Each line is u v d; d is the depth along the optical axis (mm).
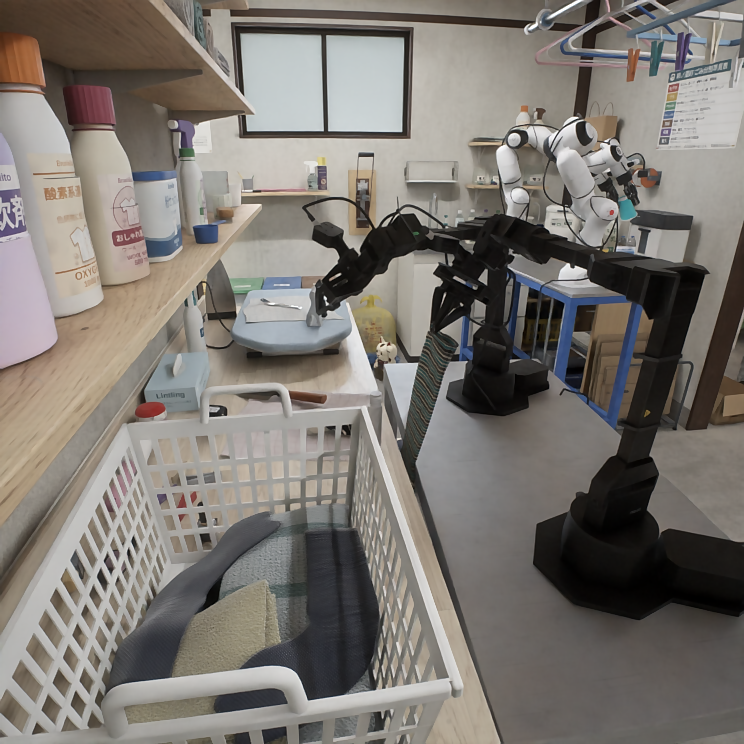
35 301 361
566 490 885
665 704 520
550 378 1350
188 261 735
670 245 2547
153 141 1325
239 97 1223
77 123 531
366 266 871
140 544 588
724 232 2367
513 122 3456
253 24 3007
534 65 3320
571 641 598
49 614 383
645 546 639
